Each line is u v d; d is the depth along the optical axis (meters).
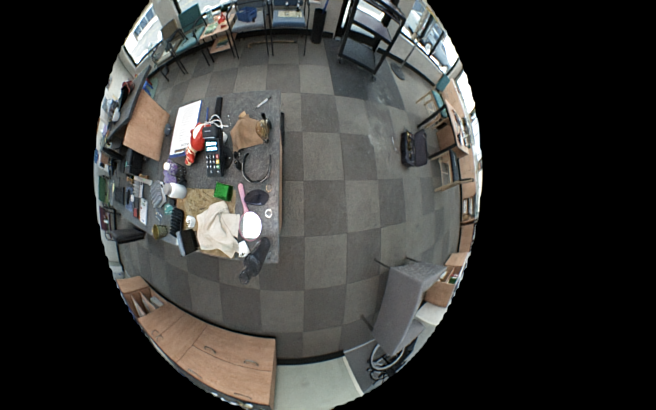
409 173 1.354
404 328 0.403
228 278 1.120
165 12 0.751
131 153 0.467
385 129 1.469
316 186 1.317
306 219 1.253
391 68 1.747
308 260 1.174
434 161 1.403
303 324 1.028
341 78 1.613
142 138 0.440
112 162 0.507
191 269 1.113
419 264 0.776
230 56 1.702
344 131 1.445
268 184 0.571
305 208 1.274
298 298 1.094
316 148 1.398
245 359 0.618
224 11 1.195
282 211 1.266
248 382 0.376
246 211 0.539
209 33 1.237
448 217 1.196
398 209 1.265
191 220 0.506
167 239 0.506
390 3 0.672
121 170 0.561
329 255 1.183
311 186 1.317
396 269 0.794
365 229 1.229
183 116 0.644
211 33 1.240
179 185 0.512
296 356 0.920
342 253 1.184
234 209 0.549
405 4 0.686
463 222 0.961
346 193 1.304
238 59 1.680
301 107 1.498
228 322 1.006
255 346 0.793
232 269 1.142
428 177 1.350
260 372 0.509
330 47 1.757
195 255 1.150
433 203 1.264
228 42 1.560
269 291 1.107
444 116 1.061
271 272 1.148
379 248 1.183
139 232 0.669
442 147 1.378
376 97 1.572
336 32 1.701
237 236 0.517
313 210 1.270
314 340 0.976
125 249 1.001
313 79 1.593
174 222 0.483
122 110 0.313
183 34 1.284
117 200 0.500
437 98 1.118
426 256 1.108
